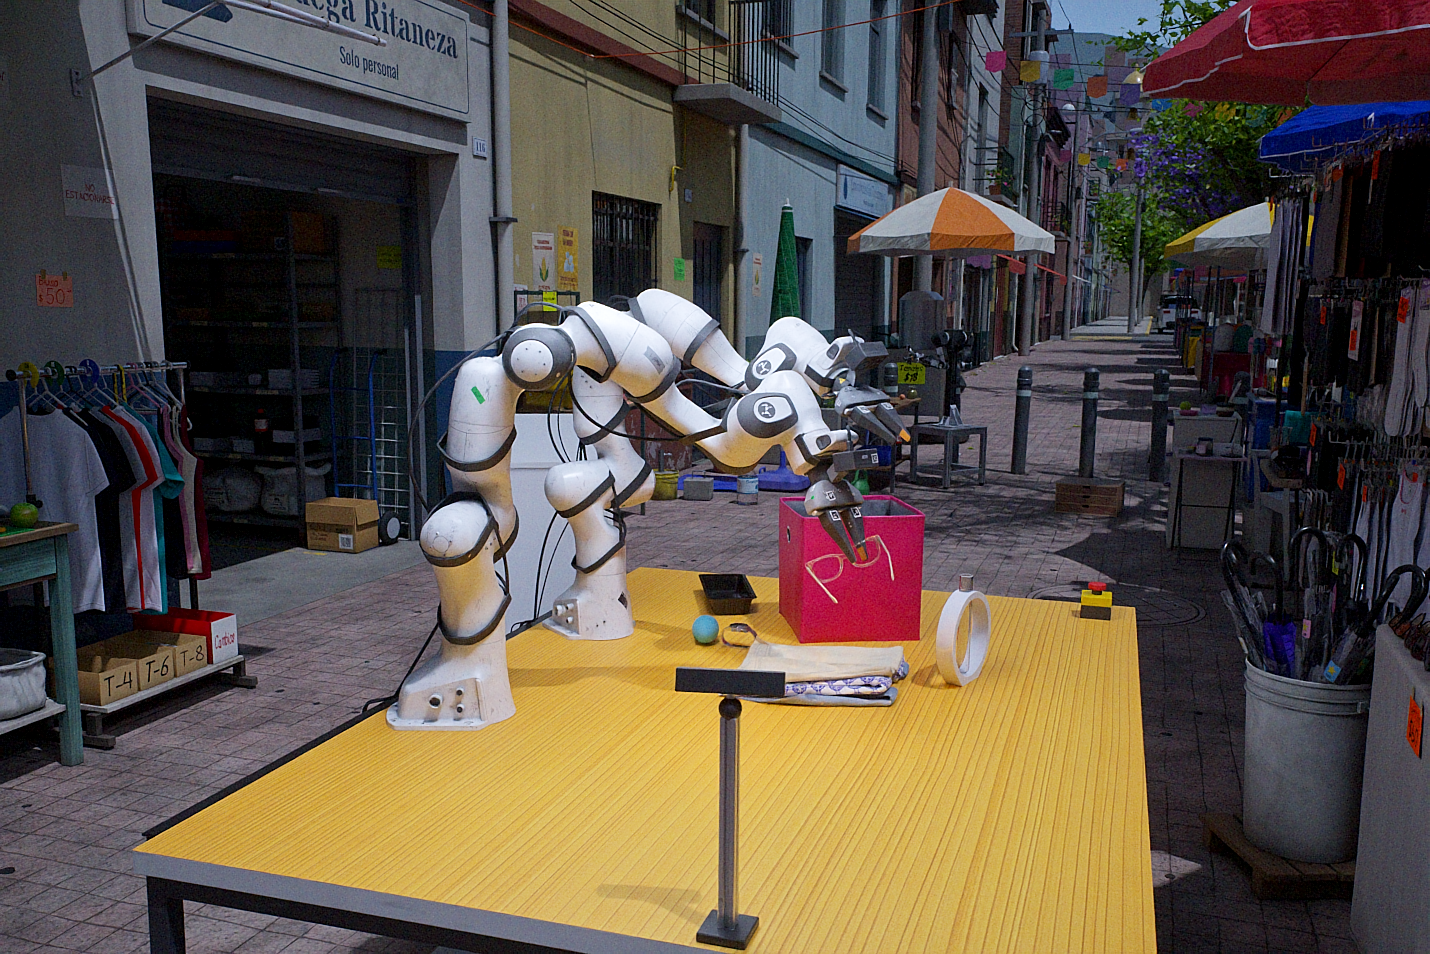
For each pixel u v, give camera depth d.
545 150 7.796
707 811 1.772
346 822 1.728
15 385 4.285
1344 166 4.344
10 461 4.001
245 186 7.493
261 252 7.066
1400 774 2.434
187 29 4.862
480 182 7.078
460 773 1.906
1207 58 3.761
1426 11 2.925
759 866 1.603
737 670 1.373
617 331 2.032
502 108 7.091
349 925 1.564
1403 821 2.367
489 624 2.103
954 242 11.530
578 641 2.638
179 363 4.464
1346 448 4.384
